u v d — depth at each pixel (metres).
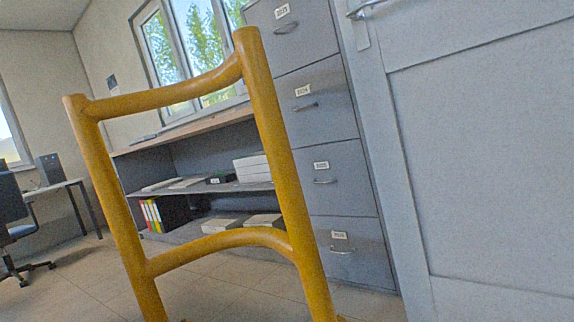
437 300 0.934
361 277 1.346
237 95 2.535
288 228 0.950
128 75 3.550
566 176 0.661
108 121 4.306
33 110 3.874
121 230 1.158
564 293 0.723
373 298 1.275
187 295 1.716
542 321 0.758
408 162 0.888
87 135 1.105
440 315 0.942
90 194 4.235
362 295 1.313
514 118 0.693
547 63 0.631
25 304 2.210
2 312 2.174
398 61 0.814
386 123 0.884
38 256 3.564
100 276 2.376
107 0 3.382
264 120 0.887
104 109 1.128
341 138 1.216
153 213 2.804
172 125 3.099
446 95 0.773
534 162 0.691
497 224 0.778
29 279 2.777
